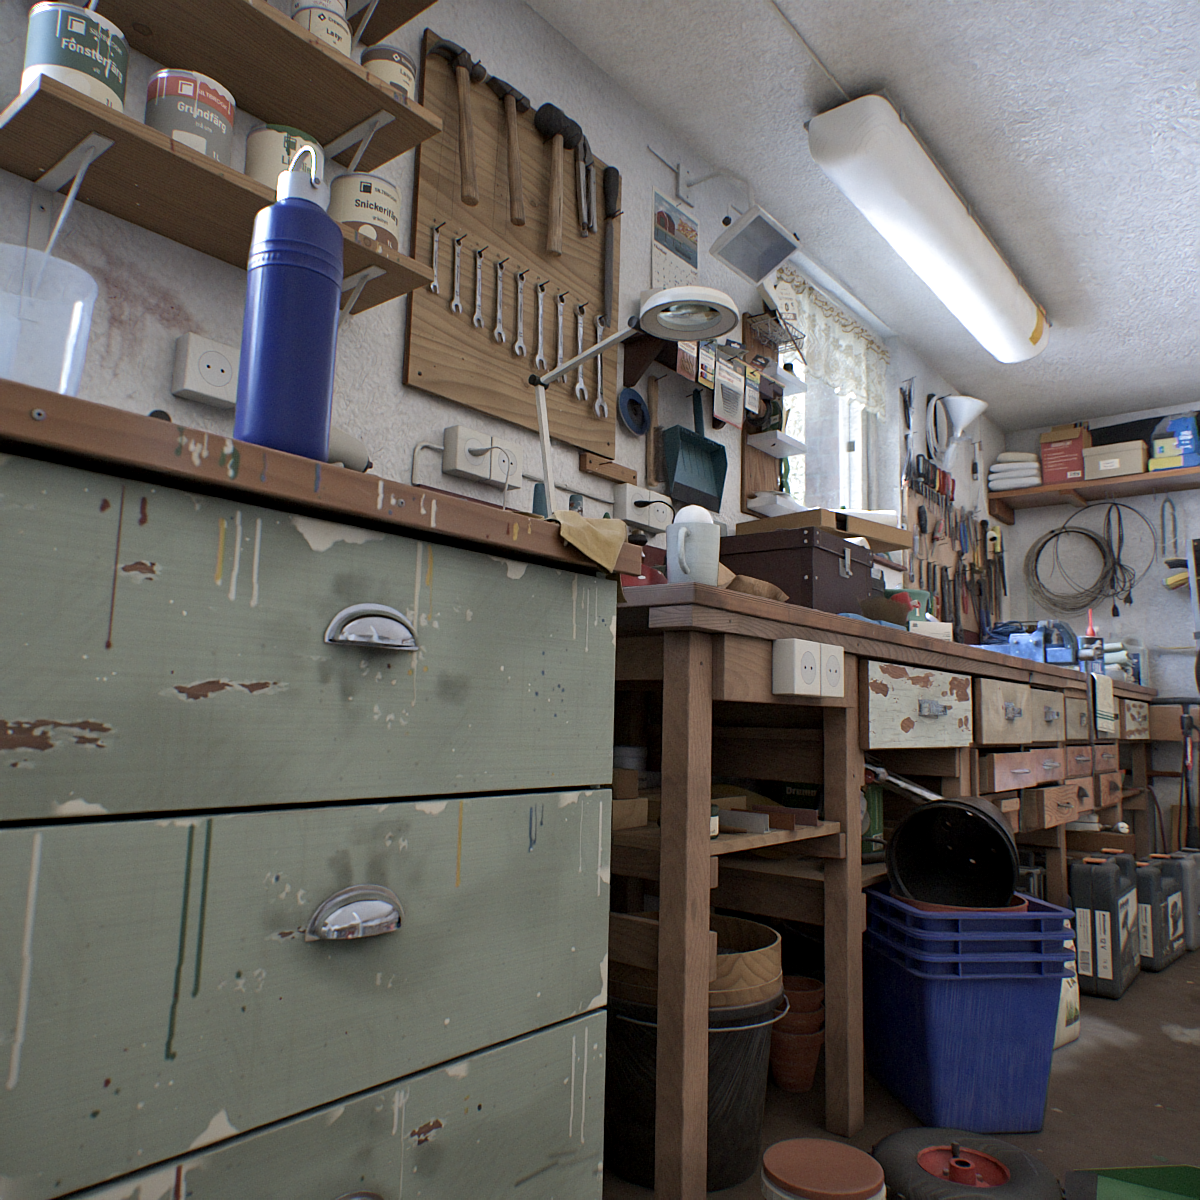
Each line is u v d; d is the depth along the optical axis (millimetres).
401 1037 842
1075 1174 1448
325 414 829
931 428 3597
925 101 2231
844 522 2380
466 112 1698
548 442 1471
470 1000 908
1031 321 3098
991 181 2547
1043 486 4106
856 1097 1589
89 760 651
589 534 1038
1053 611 4226
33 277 1176
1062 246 2855
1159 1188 1404
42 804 626
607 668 1105
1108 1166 1484
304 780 781
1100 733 3136
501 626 972
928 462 3536
